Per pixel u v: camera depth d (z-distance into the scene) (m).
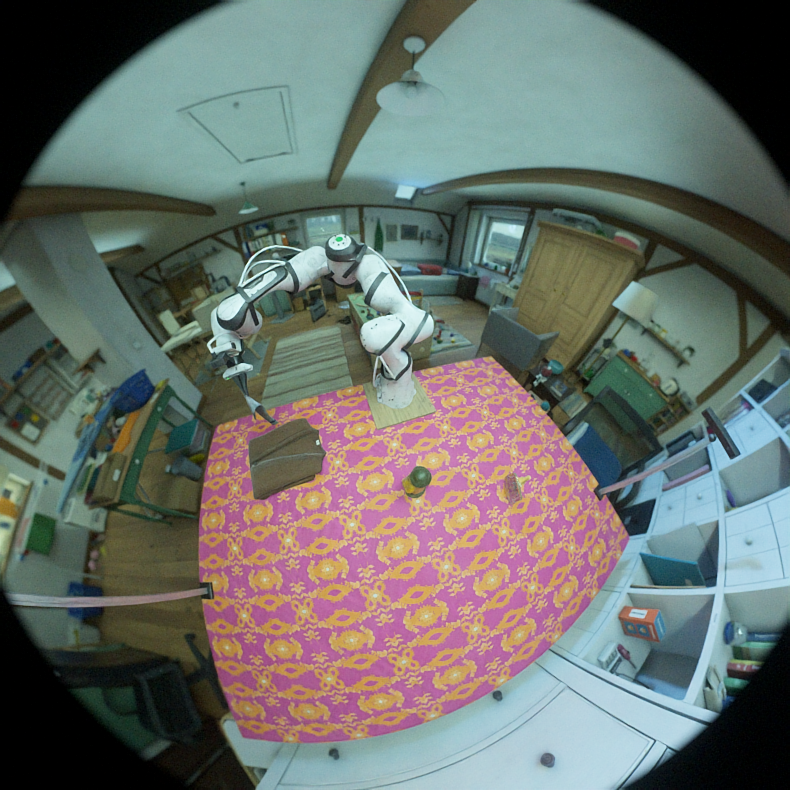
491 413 0.772
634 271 0.899
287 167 0.956
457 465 0.612
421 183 2.015
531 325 2.403
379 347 0.481
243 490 0.484
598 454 0.875
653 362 1.125
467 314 3.333
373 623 0.288
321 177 1.491
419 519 0.492
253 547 0.372
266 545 0.387
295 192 1.673
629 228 0.732
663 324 0.874
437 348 2.382
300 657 0.185
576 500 0.499
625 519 0.528
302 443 0.609
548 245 1.568
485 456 0.636
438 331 2.714
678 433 0.887
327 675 0.162
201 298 2.186
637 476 0.340
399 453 0.635
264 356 2.194
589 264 1.232
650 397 1.105
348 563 0.395
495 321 1.761
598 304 1.352
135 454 0.460
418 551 0.430
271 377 1.896
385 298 0.479
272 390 1.762
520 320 2.551
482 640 0.245
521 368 1.721
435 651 0.234
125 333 0.501
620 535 0.366
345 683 0.152
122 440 0.425
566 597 0.282
